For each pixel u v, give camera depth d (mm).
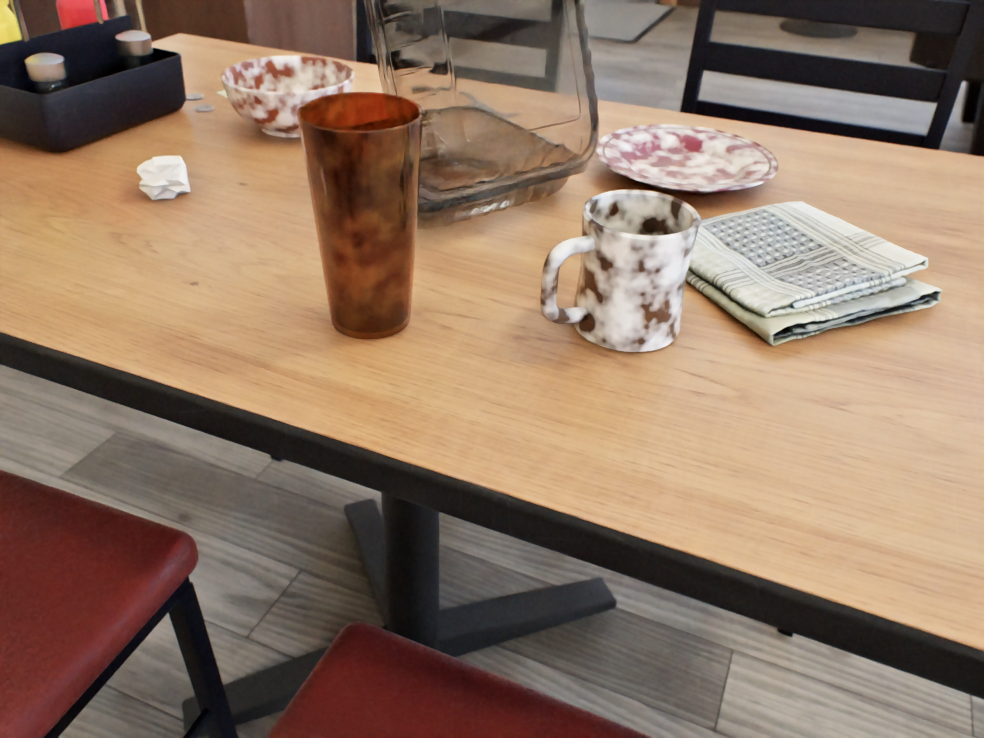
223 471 1635
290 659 1293
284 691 1197
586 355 629
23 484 910
